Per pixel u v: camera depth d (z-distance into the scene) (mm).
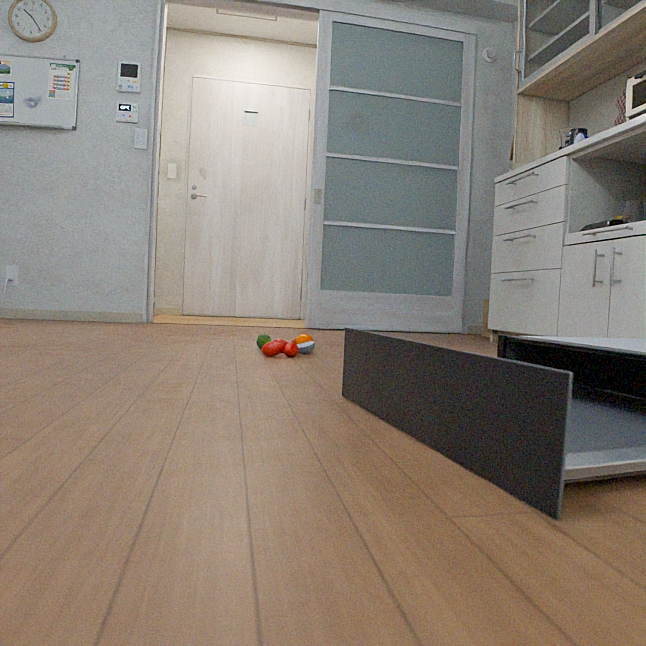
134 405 847
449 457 631
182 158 4127
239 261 4256
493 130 3349
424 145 3236
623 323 1749
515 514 468
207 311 4230
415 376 724
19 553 352
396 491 517
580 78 2417
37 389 930
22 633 268
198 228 4178
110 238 2936
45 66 2800
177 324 3010
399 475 566
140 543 382
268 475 548
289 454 625
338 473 565
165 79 4064
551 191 2187
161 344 1841
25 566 336
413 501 492
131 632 277
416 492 517
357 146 3155
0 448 581
